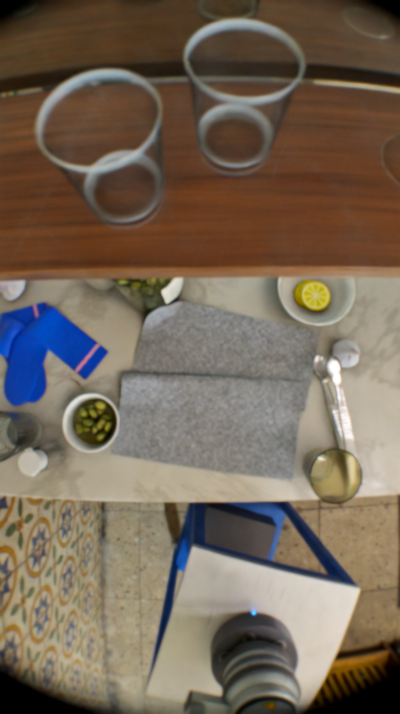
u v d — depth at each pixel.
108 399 0.613
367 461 0.592
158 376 0.601
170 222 0.279
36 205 0.283
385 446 0.595
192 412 0.604
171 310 0.626
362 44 0.265
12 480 0.592
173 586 1.038
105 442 0.577
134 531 1.415
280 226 0.278
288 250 0.275
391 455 0.593
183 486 0.589
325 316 0.612
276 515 1.214
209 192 0.283
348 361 0.584
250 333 0.627
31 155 0.292
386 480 0.586
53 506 0.958
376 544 1.392
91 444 0.580
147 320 0.622
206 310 0.632
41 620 0.812
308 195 0.282
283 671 0.481
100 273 0.279
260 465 0.590
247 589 0.635
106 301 0.642
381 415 0.604
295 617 0.624
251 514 1.173
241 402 0.597
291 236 0.277
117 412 0.610
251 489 0.587
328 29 0.254
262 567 0.641
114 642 1.335
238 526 1.116
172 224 0.279
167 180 0.285
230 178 0.285
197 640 0.618
